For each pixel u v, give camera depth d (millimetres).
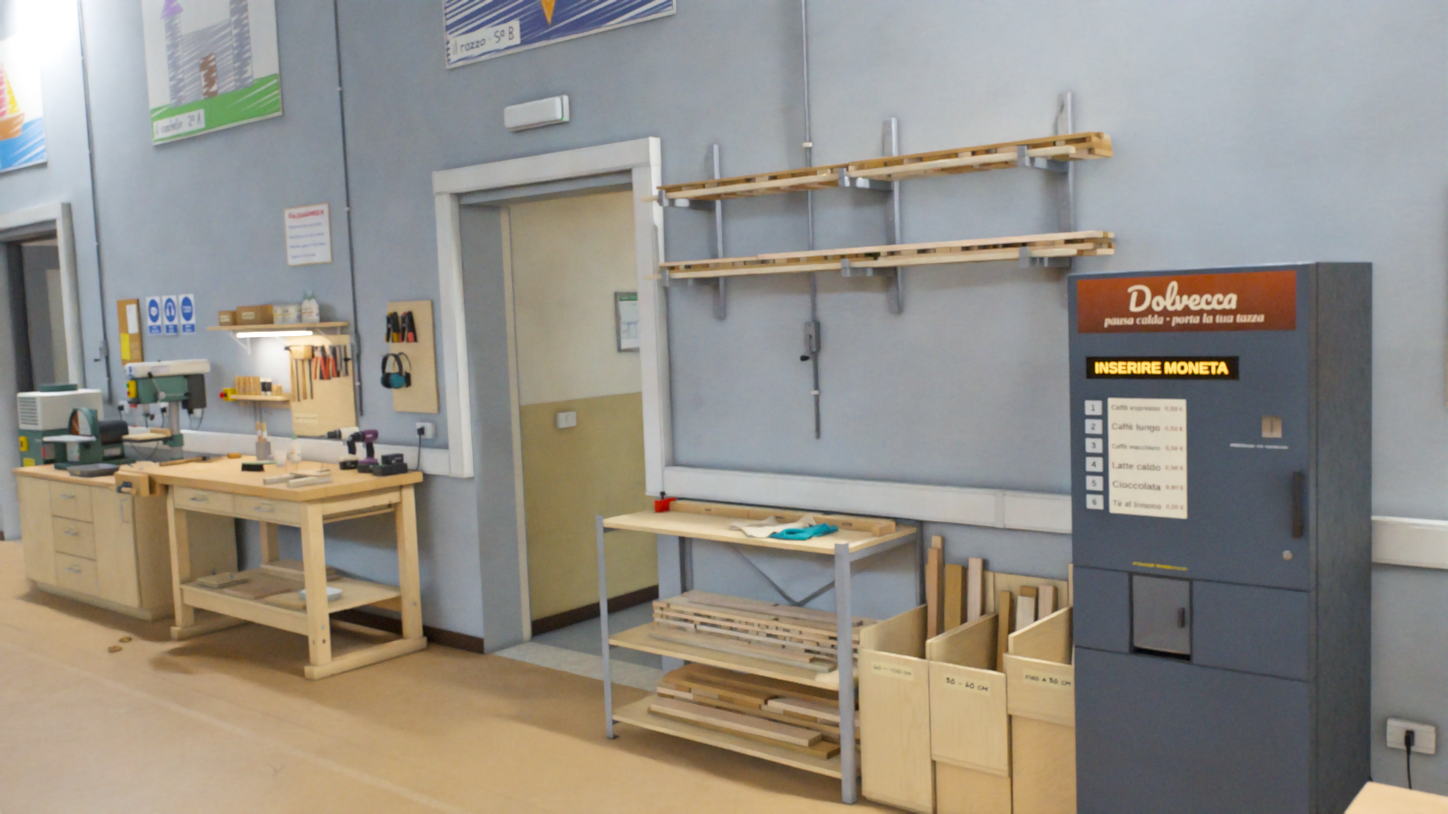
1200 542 3094
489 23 5645
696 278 4780
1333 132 3446
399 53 6102
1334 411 3075
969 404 4250
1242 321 2982
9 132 9150
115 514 7048
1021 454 4141
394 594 6167
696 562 5128
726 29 4783
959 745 3861
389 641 6394
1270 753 3029
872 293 4462
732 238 4855
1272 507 2975
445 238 5902
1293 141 3514
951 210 4229
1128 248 3847
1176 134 3722
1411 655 3436
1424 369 3353
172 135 7600
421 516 6320
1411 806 2160
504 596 6174
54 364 10142
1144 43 3759
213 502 6278
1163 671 3184
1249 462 3001
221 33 7132
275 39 6779
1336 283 3063
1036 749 3713
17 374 9966
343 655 5941
